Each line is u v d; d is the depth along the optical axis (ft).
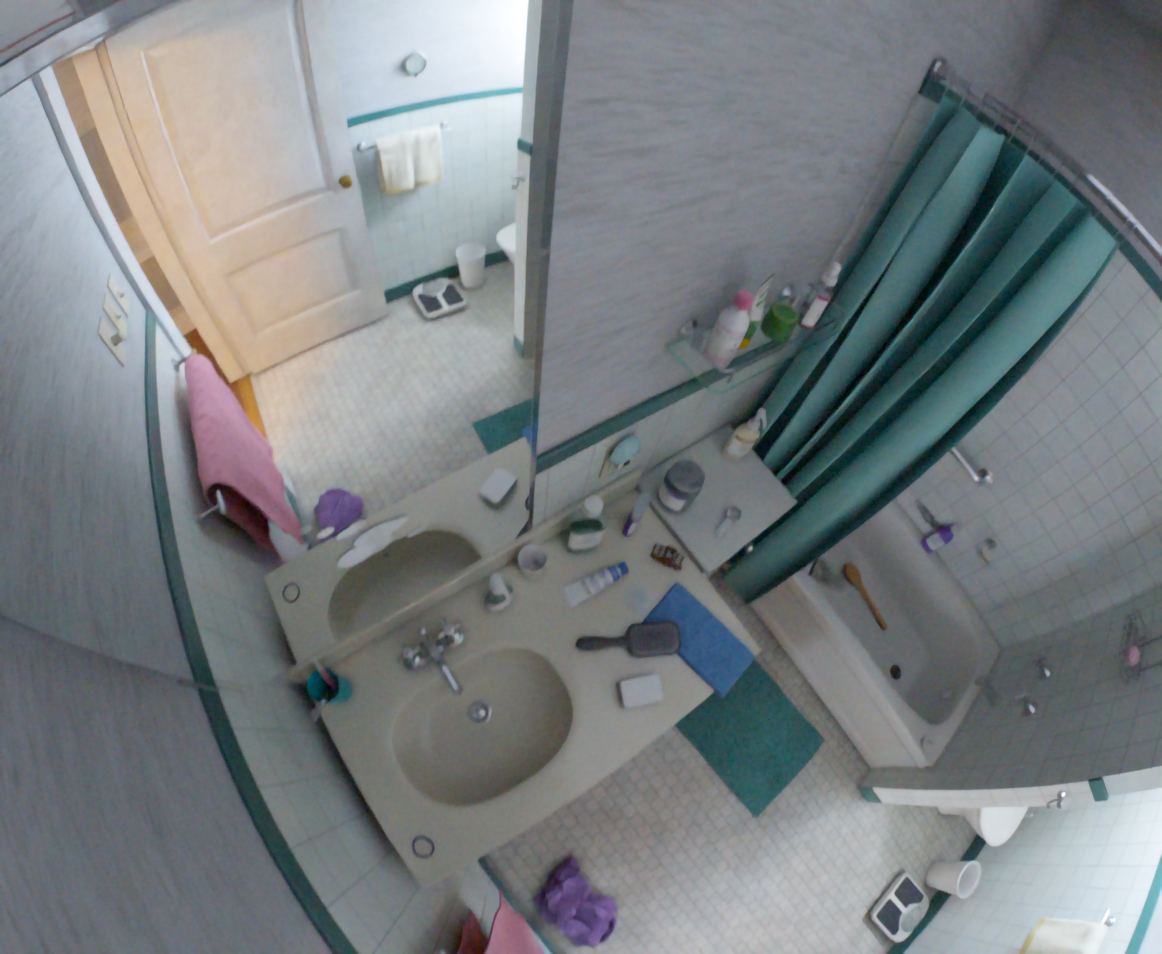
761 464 4.188
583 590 3.506
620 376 2.462
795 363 3.469
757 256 2.213
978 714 4.380
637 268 1.788
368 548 1.365
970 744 4.026
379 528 1.316
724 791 5.256
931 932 3.679
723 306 2.469
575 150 1.154
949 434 2.767
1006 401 3.912
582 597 3.492
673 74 1.044
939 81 1.434
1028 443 3.838
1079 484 3.349
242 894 1.159
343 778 2.848
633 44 0.902
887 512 6.026
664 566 3.699
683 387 2.993
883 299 2.491
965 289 2.162
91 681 1.086
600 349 2.138
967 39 1.166
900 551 6.057
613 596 3.547
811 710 5.821
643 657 3.347
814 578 6.466
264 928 1.110
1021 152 1.293
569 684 3.216
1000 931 2.657
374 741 2.871
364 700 2.994
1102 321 2.427
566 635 3.375
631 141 1.218
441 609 3.369
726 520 3.799
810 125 1.496
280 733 2.393
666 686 3.259
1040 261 1.618
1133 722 1.824
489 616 3.384
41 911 0.319
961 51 1.260
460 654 3.233
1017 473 4.111
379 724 2.931
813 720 5.754
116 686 1.224
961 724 4.520
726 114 1.275
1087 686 2.810
